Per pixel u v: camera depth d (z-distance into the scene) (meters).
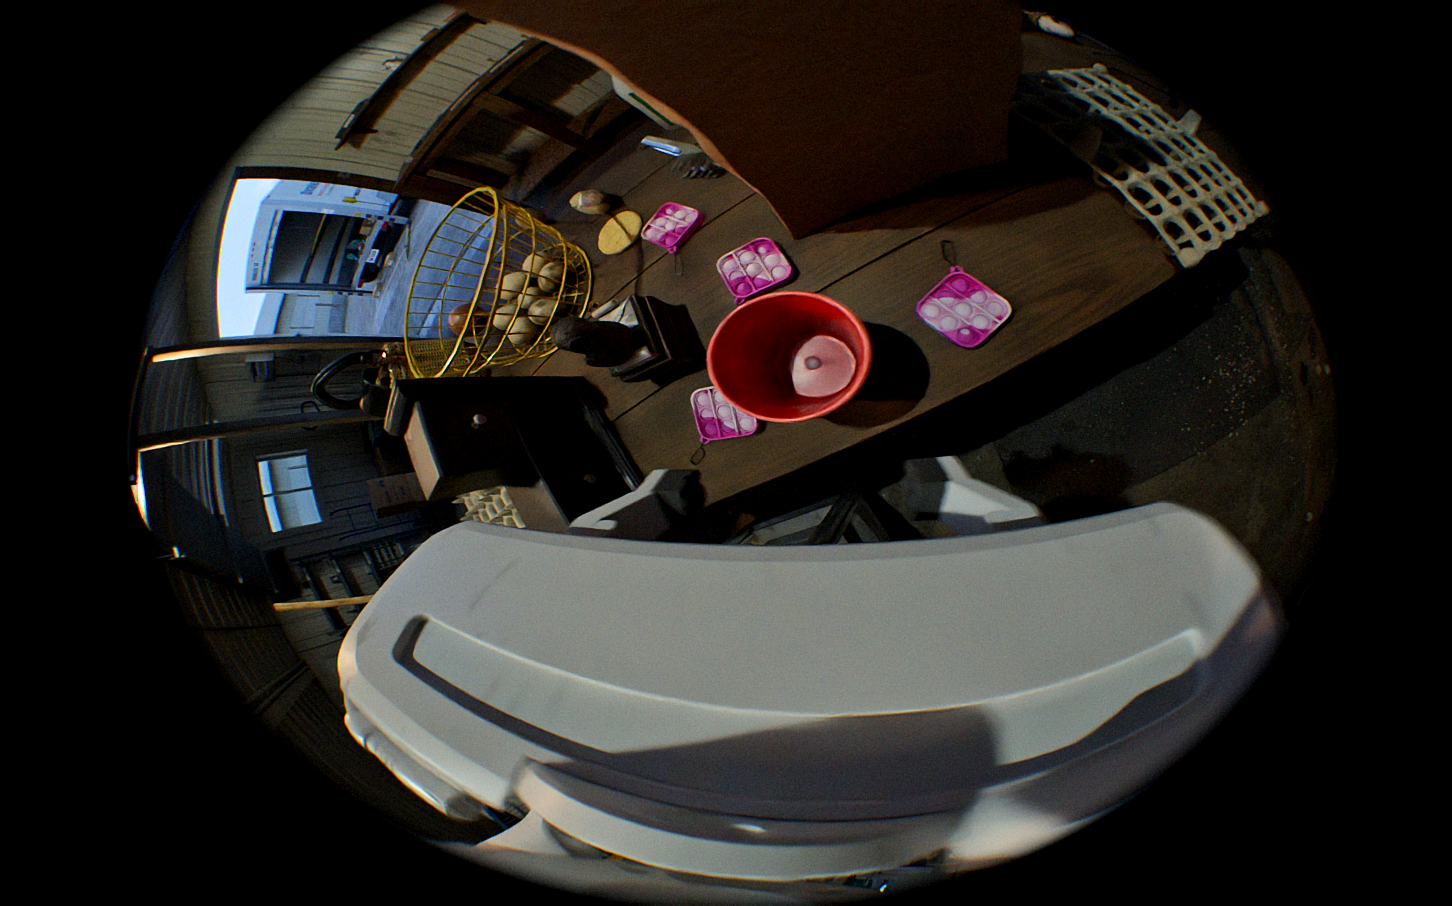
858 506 0.922
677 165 0.309
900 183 0.228
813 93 0.110
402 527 2.843
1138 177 0.103
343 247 3.160
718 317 0.343
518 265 0.486
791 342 0.307
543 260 0.402
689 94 0.099
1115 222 0.157
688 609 0.050
